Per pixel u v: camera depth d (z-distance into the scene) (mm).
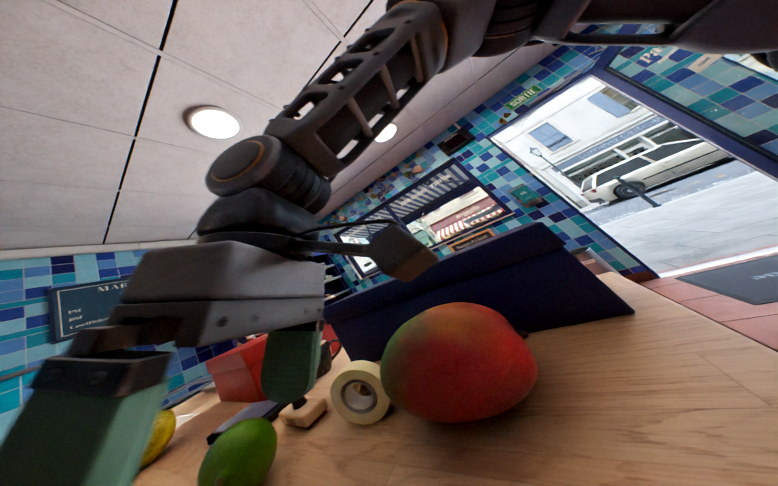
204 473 153
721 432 88
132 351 74
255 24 940
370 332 319
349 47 182
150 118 1123
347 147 2011
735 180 3535
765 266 1255
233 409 371
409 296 282
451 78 1710
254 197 125
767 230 1637
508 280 228
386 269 87
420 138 2375
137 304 89
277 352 152
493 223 2189
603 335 172
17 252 1555
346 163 191
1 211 1273
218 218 127
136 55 884
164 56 919
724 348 121
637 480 85
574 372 148
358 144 198
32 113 925
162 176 1493
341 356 413
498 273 233
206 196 1870
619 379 129
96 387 60
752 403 93
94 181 1328
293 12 953
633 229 3193
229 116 1273
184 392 1258
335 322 354
